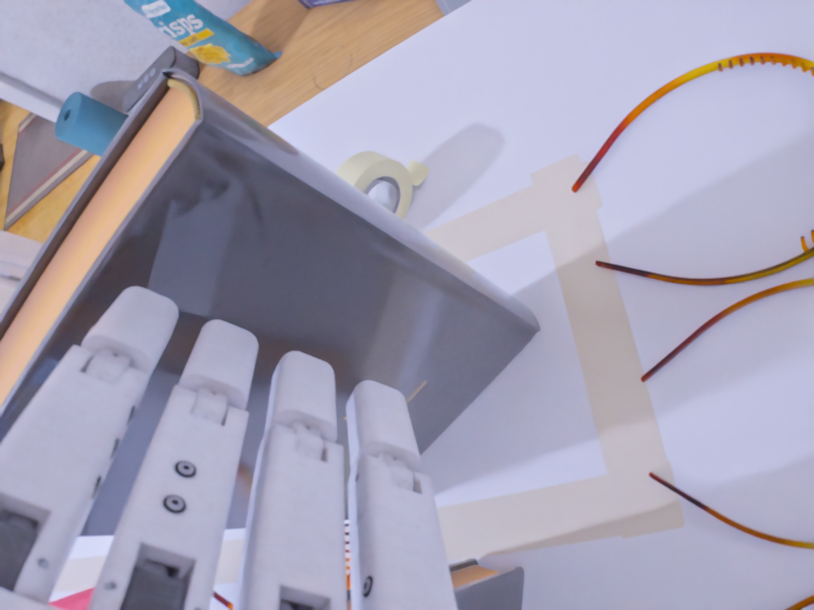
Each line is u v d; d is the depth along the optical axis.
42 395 0.090
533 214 0.347
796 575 0.236
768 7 0.295
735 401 0.267
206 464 0.095
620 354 0.302
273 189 0.159
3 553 0.066
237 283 0.173
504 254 0.352
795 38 0.284
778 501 0.248
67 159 2.573
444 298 0.246
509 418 0.328
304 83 0.974
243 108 1.051
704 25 0.313
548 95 0.358
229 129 0.141
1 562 0.065
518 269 0.344
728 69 0.301
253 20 1.104
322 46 0.971
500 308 0.283
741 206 0.284
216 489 0.092
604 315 0.311
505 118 0.372
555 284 0.330
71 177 2.515
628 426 0.292
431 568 0.100
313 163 0.175
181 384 0.117
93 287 0.144
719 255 0.286
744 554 0.250
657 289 0.299
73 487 0.078
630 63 0.333
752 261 0.276
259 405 0.219
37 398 0.089
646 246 0.307
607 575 0.281
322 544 0.093
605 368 0.305
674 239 0.300
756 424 0.260
